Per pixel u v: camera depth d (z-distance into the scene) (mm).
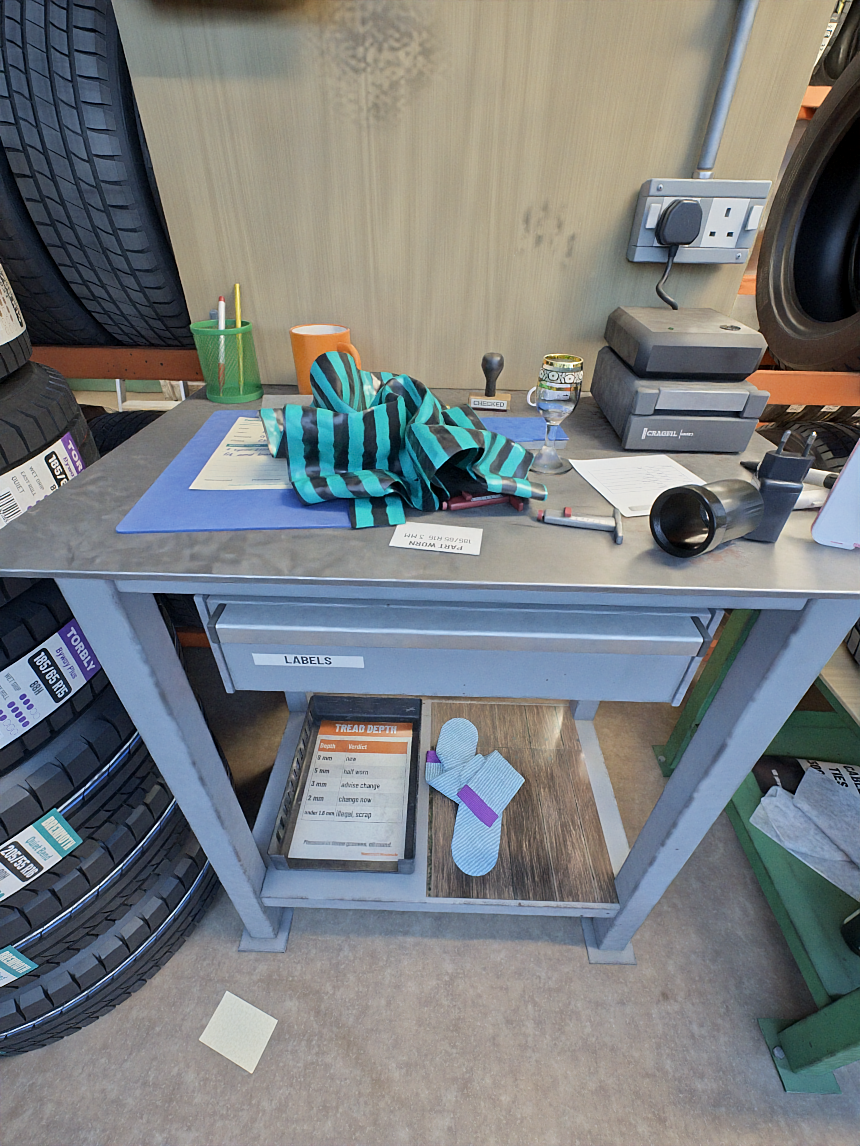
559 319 719
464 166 619
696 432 561
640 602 436
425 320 724
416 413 460
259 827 930
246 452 556
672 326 554
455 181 628
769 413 2963
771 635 477
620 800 1185
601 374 663
